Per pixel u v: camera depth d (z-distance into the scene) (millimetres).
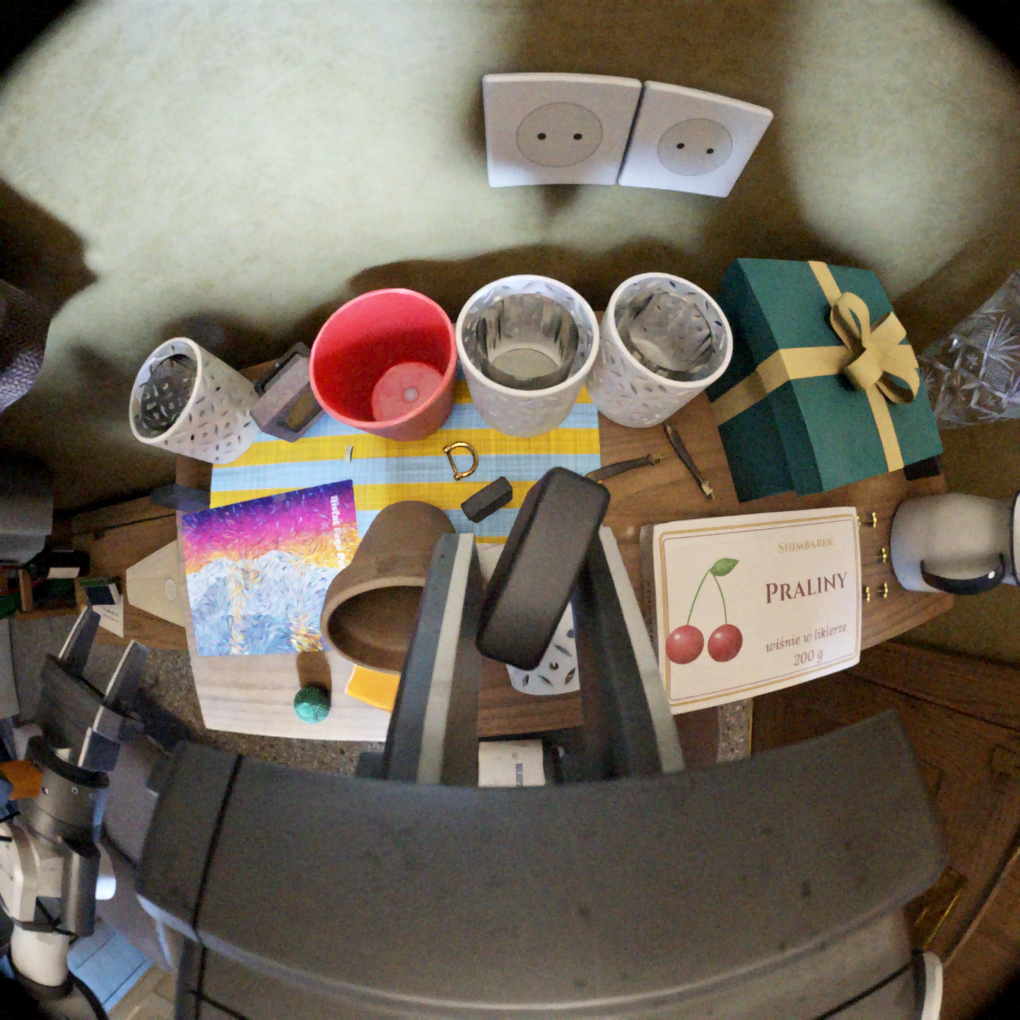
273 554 336
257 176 156
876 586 336
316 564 336
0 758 964
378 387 339
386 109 137
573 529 72
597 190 219
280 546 336
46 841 99
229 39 59
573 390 260
